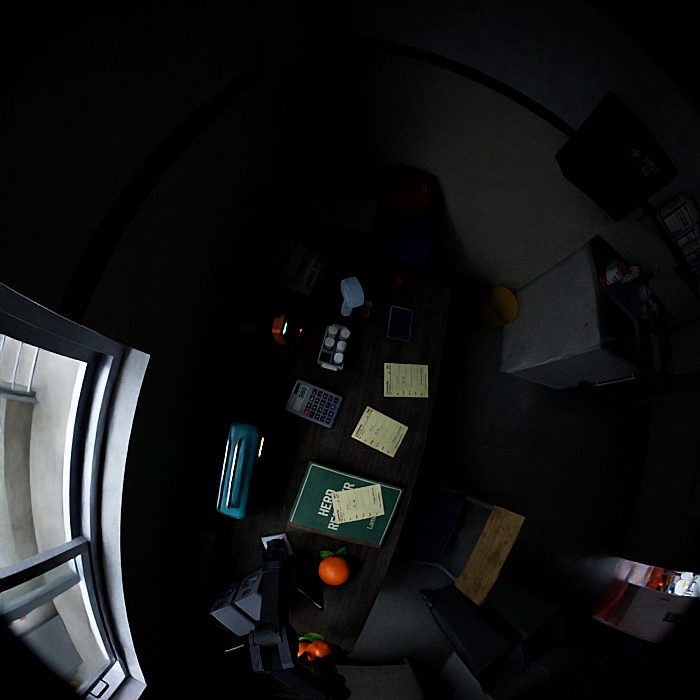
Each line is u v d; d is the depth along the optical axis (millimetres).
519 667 470
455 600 1076
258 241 859
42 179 108
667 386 881
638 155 329
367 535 705
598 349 915
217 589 615
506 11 198
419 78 600
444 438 1566
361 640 1168
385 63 570
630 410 1827
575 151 542
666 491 1182
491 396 1659
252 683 758
